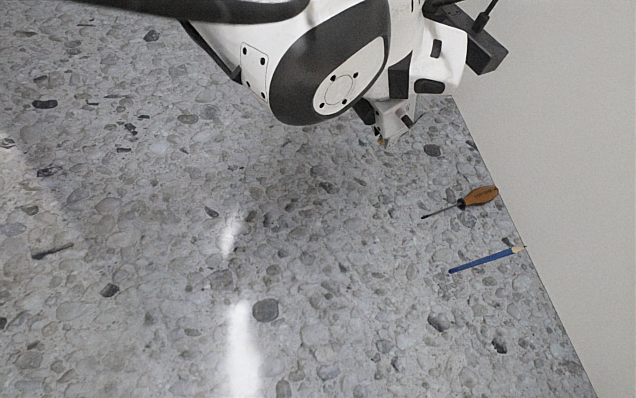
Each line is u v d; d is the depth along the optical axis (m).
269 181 0.527
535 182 0.517
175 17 0.055
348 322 0.447
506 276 0.522
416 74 0.281
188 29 0.214
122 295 0.415
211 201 0.494
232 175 0.520
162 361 0.390
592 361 0.459
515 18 0.517
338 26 0.187
